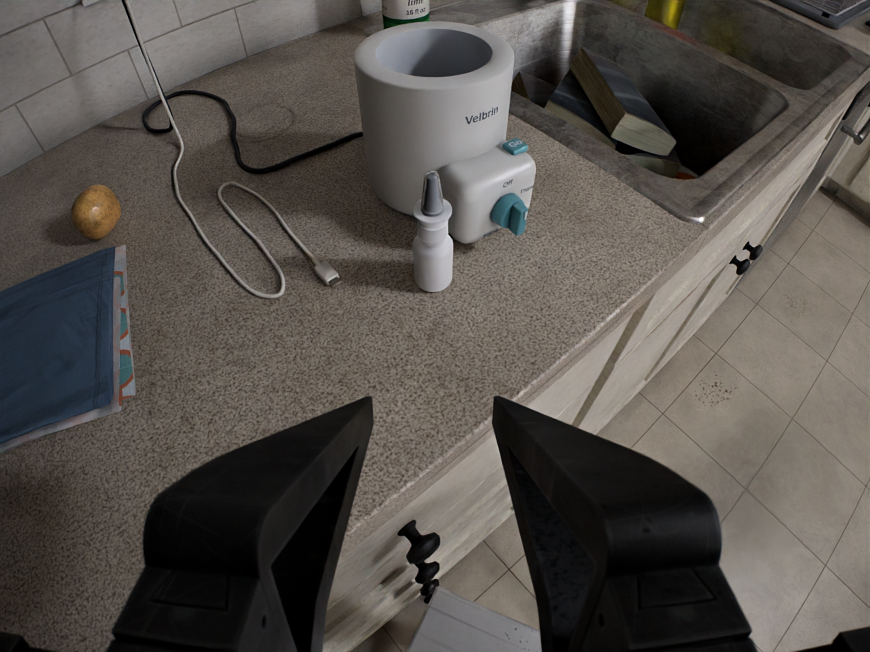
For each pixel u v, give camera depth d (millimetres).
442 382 337
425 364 346
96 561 263
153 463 302
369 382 338
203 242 418
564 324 365
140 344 356
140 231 429
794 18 803
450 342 356
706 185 460
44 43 443
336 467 107
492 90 331
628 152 660
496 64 331
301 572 99
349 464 122
